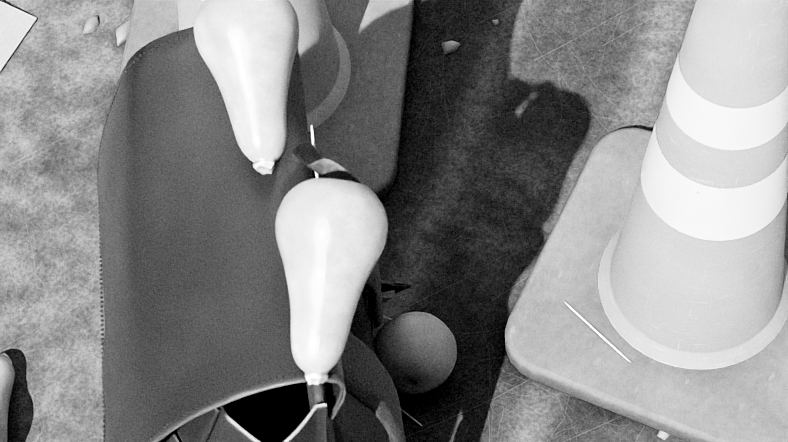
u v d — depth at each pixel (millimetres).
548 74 1839
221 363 1199
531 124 1810
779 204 1518
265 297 1211
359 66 1825
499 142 1801
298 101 1292
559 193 1770
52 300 1732
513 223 1755
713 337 1625
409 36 1845
